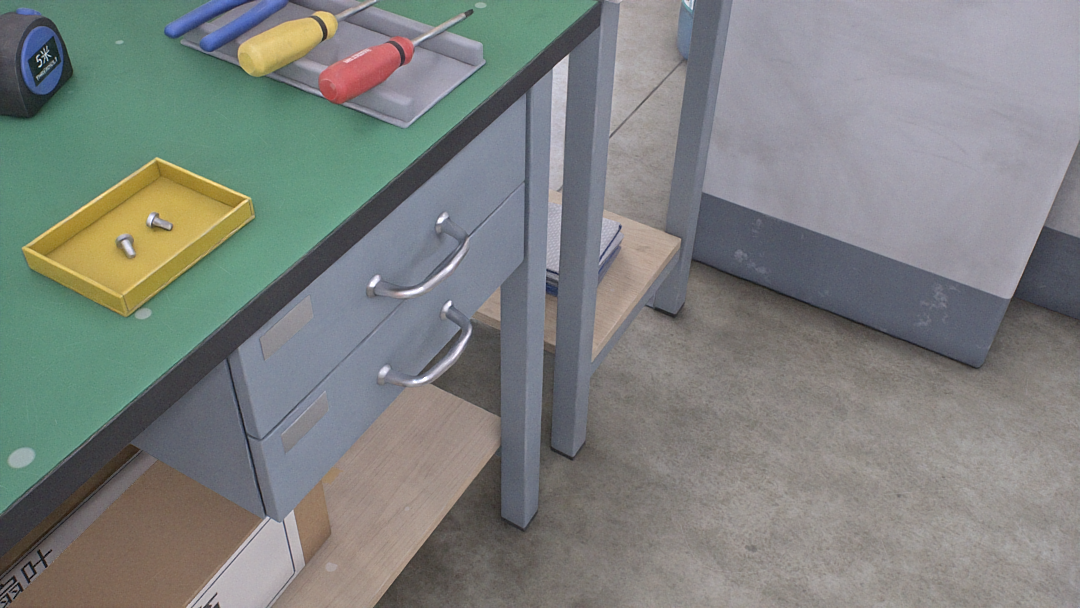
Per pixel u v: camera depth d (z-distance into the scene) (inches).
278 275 28.21
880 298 69.64
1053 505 61.35
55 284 27.83
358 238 30.77
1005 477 62.79
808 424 65.52
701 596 56.71
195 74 35.40
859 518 60.52
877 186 64.92
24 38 32.33
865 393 67.48
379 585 48.95
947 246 64.80
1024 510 61.08
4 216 29.84
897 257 67.12
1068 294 71.90
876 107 61.93
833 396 67.24
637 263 65.62
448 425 55.90
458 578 57.29
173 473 46.20
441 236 38.25
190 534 43.95
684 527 59.86
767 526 60.01
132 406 24.92
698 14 57.66
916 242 65.77
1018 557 58.76
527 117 41.09
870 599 56.75
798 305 73.33
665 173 84.36
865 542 59.36
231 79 35.22
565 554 58.45
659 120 89.85
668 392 67.25
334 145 32.59
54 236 28.48
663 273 66.70
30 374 25.51
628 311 63.02
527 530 59.55
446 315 40.44
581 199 50.19
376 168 31.76
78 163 31.69
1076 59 54.47
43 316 26.96
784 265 72.21
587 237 51.51
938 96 59.58
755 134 67.33
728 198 71.39
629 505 60.88
